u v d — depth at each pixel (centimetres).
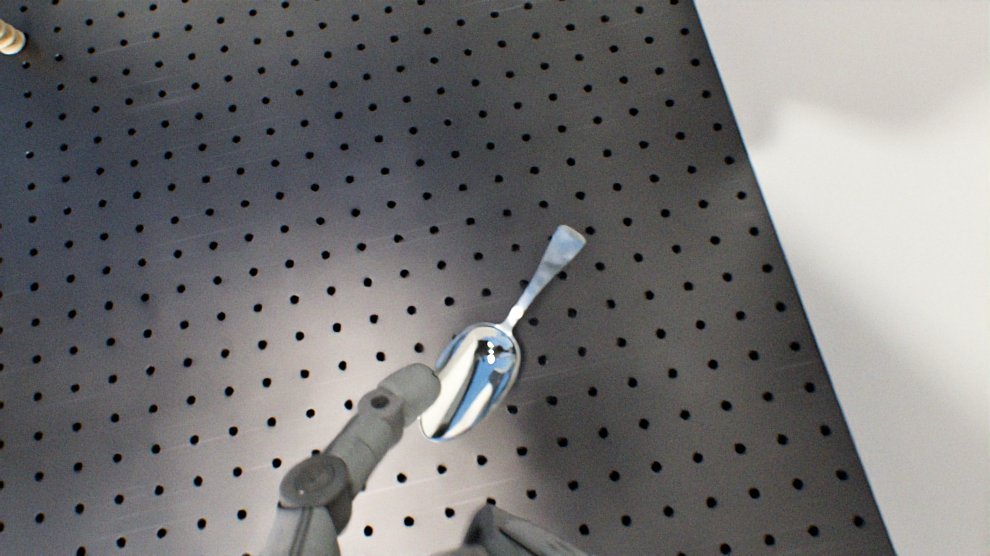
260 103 28.4
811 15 19.3
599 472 23.2
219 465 24.5
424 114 27.5
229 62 29.0
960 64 14.2
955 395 16.9
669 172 25.9
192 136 28.2
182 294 26.4
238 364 25.4
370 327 25.4
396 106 27.8
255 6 29.7
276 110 28.2
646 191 25.8
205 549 23.8
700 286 24.6
